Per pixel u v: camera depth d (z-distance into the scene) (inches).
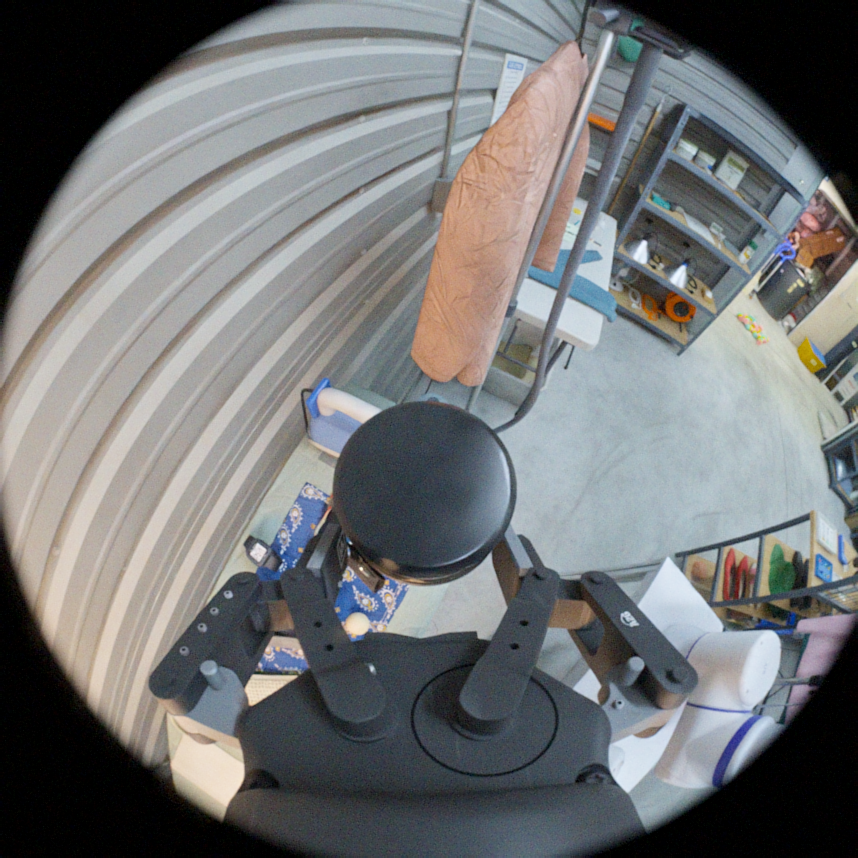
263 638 3.42
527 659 2.49
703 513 63.57
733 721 10.10
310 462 23.97
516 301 28.21
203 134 7.13
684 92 35.08
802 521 28.81
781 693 39.32
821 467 80.23
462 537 4.02
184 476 16.55
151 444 12.76
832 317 86.94
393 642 2.97
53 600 6.41
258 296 16.45
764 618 39.02
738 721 9.74
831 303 82.74
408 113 18.38
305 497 22.73
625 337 84.38
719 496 66.24
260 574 19.75
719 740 9.41
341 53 9.31
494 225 13.07
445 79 17.80
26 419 5.07
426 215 31.66
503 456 4.56
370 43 10.29
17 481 4.70
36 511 5.77
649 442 69.88
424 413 4.80
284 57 7.35
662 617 23.52
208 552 20.93
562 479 62.96
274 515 21.82
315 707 2.02
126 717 10.59
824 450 83.09
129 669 11.88
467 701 1.98
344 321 27.84
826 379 107.45
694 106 36.80
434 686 2.42
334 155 14.96
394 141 18.87
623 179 65.66
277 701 1.99
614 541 58.49
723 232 59.99
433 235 38.46
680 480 66.61
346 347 30.81
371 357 38.16
